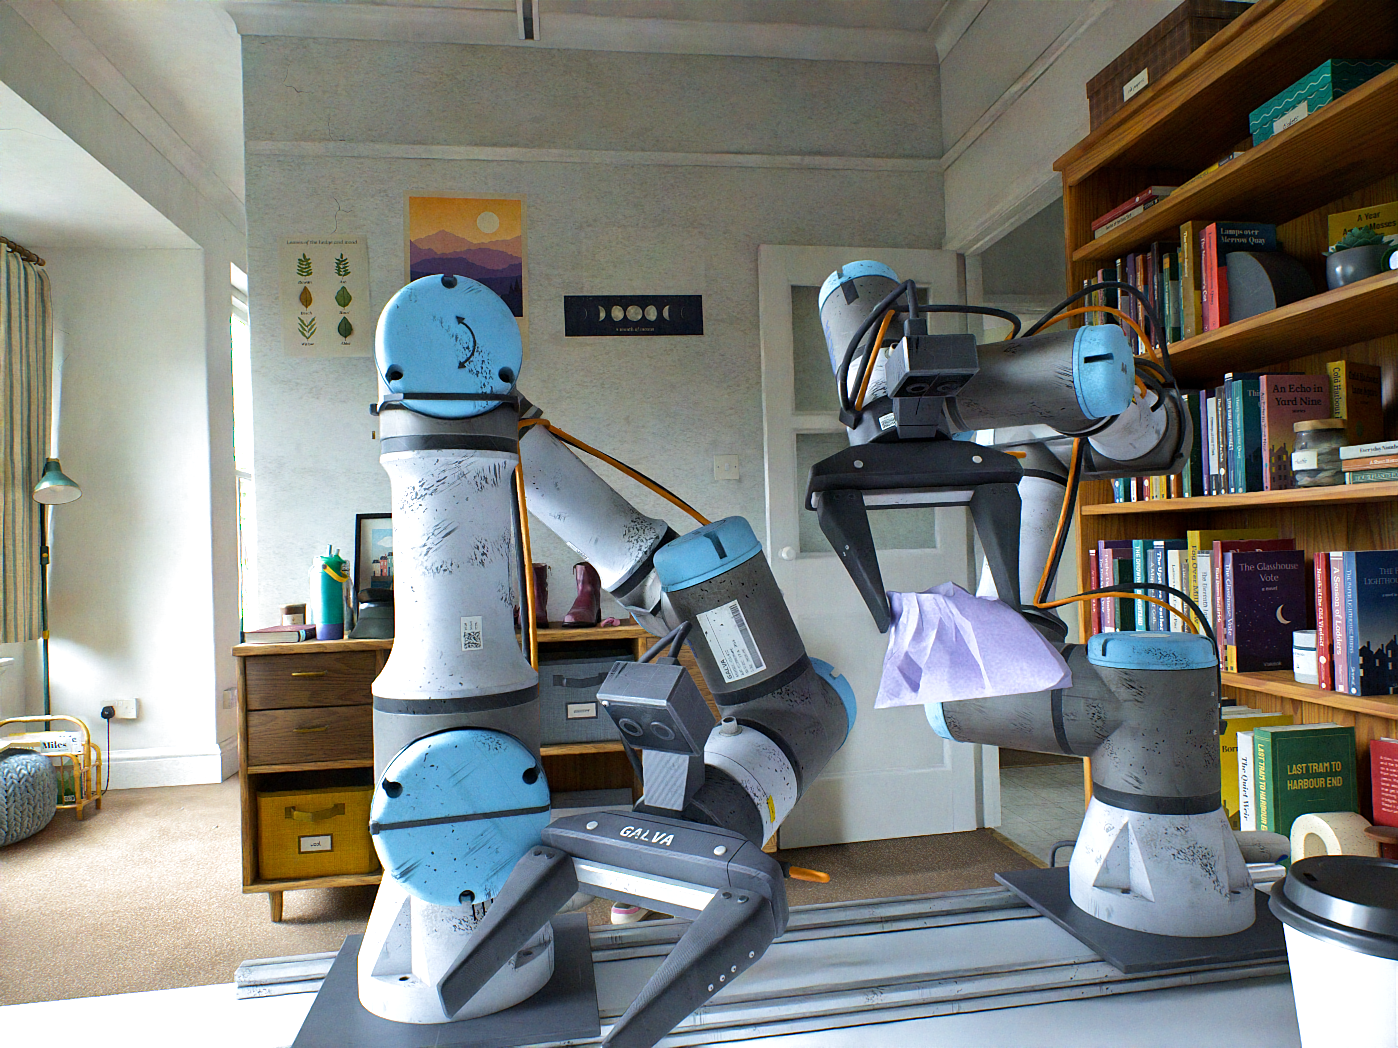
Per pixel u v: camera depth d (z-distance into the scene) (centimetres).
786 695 53.6
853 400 60.0
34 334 399.9
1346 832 137.6
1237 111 171.2
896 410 57.4
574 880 46.3
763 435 323.1
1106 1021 60.1
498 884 47.6
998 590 54.8
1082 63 245.0
